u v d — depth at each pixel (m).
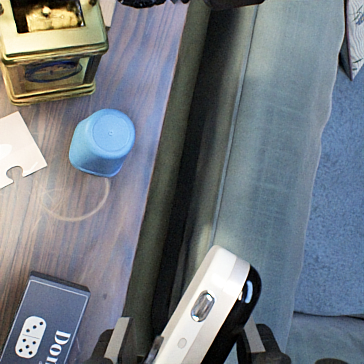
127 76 0.515
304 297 1.023
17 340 0.419
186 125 0.900
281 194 0.553
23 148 0.469
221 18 0.738
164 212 0.871
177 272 0.618
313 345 0.838
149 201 0.883
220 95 0.600
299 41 0.574
